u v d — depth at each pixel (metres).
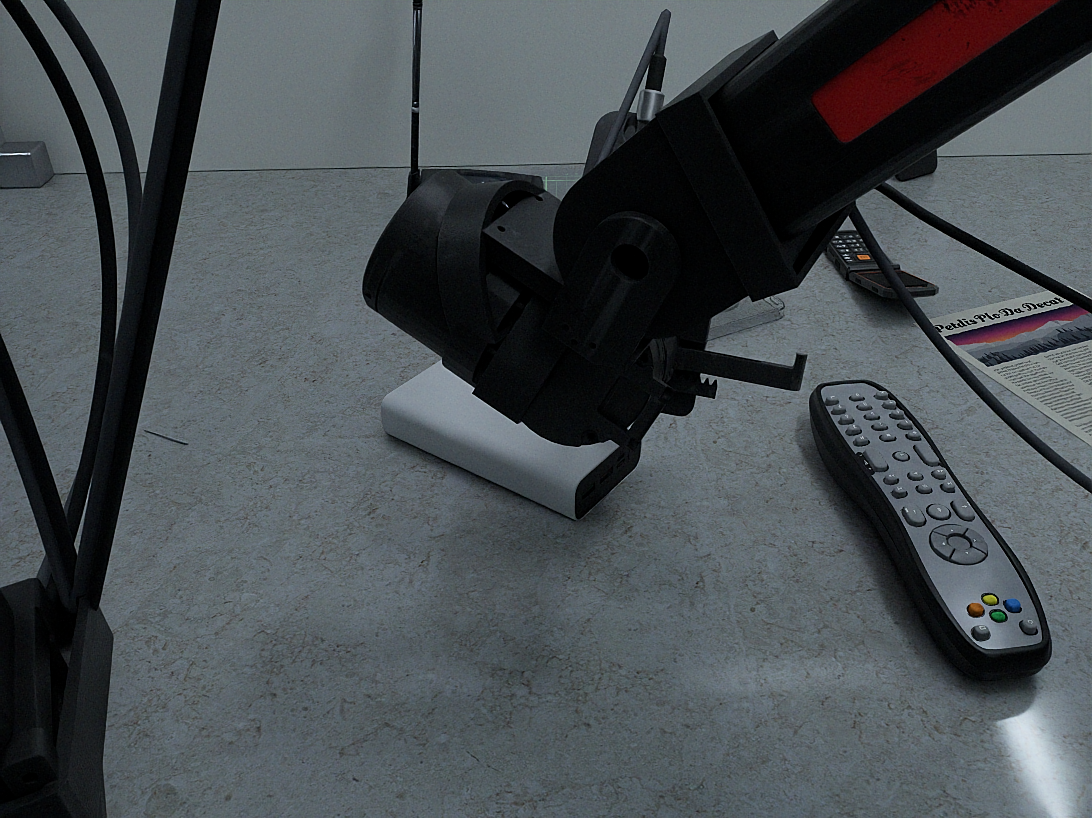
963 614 0.464
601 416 0.372
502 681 0.470
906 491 0.524
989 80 0.253
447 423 0.596
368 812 0.415
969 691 0.460
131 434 0.234
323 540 0.555
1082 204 0.916
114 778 0.431
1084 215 0.896
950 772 0.425
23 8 0.225
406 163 1.027
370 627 0.500
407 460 0.615
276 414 0.659
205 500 0.586
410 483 0.596
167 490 0.595
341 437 0.636
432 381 0.634
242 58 0.969
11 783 0.214
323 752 0.439
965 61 0.254
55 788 0.217
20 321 0.772
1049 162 1.004
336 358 0.717
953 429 0.630
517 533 0.557
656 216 0.310
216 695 0.467
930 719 0.447
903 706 0.454
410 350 0.724
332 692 0.467
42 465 0.247
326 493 0.590
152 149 0.195
